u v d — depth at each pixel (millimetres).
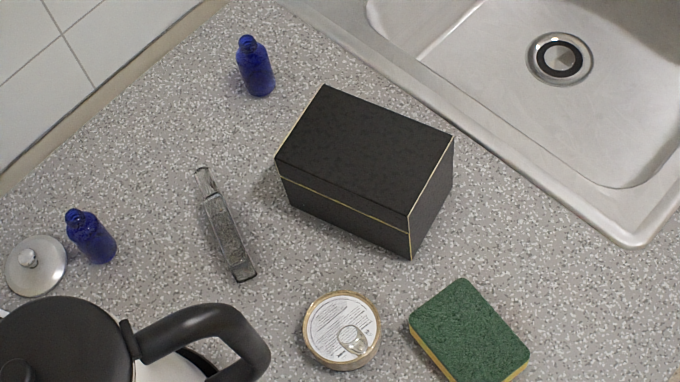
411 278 770
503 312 744
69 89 886
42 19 799
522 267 762
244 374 669
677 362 701
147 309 785
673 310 724
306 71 897
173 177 852
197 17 986
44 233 839
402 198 704
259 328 764
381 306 760
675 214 768
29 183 871
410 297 761
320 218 807
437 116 850
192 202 836
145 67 971
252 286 785
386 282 771
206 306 564
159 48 969
